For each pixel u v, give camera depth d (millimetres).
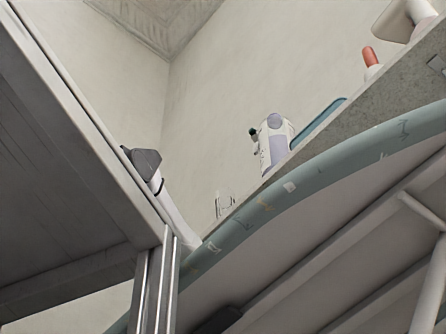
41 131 739
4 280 887
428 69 1073
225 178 1846
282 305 889
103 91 2488
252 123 1896
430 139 723
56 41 2488
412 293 877
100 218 820
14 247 849
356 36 1654
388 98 1106
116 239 842
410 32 1285
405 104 1114
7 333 1515
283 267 844
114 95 2524
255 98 1978
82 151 710
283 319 907
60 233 835
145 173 1085
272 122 1448
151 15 2991
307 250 826
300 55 1875
